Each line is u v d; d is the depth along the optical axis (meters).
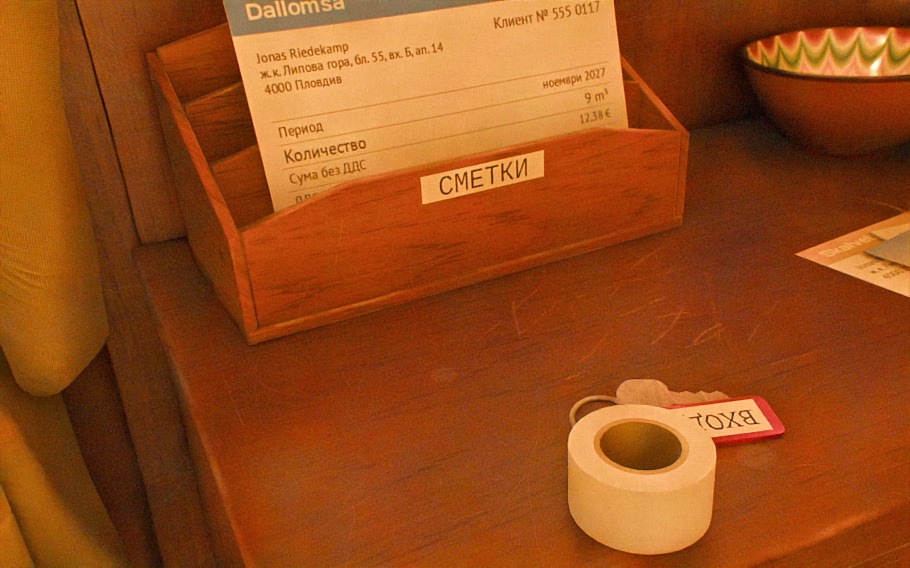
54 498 0.426
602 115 0.503
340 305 0.437
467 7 0.460
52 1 0.363
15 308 0.401
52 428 0.478
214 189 0.415
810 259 0.476
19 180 0.370
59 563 0.444
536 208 0.469
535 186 0.463
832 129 0.579
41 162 0.373
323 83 0.433
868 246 0.486
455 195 0.442
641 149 0.487
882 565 0.340
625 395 0.363
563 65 0.488
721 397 0.362
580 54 0.492
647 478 0.284
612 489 0.282
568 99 0.492
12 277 0.392
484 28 0.465
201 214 0.444
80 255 0.420
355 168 0.445
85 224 0.451
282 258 0.413
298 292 0.424
